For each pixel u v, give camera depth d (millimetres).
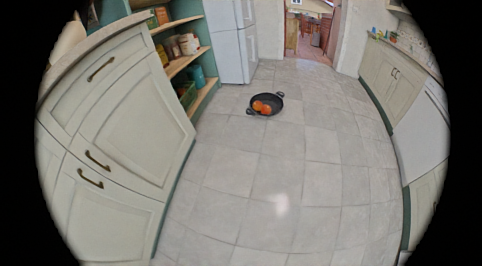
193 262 427
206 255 465
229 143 906
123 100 302
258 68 1543
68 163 92
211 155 863
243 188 711
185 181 761
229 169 791
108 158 255
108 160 254
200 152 885
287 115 1005
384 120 814
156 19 454
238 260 444
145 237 364
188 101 932
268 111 964
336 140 812
